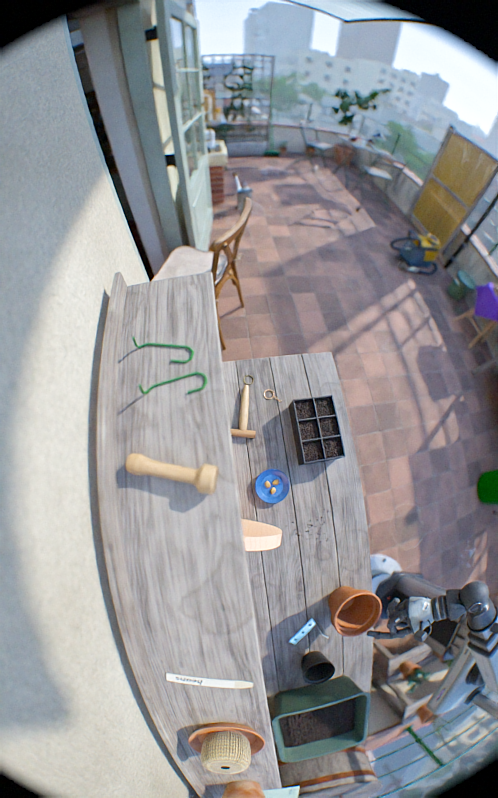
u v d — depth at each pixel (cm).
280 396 73.0
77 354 29.8
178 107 62.2
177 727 18.8
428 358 174.8
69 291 27.3
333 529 62.3
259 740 17.1
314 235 213.9
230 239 93.2
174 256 139.9
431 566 128.7
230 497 30.8
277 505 64.4
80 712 9.9
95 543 27.3
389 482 147.6
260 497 63.5
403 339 179.2
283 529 62.5
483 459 149.9
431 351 176.9
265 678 48.3
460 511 139.1
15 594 12.1
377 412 161.3
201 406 34.2
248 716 20.2
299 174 263.0
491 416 160.6
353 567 58.9
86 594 21.8
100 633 20.9
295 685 47.0
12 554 13.7
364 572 58.3
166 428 33.3
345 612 53.2
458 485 145.0
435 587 90.8
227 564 28.4
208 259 138.3
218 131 248.3
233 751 13.6
